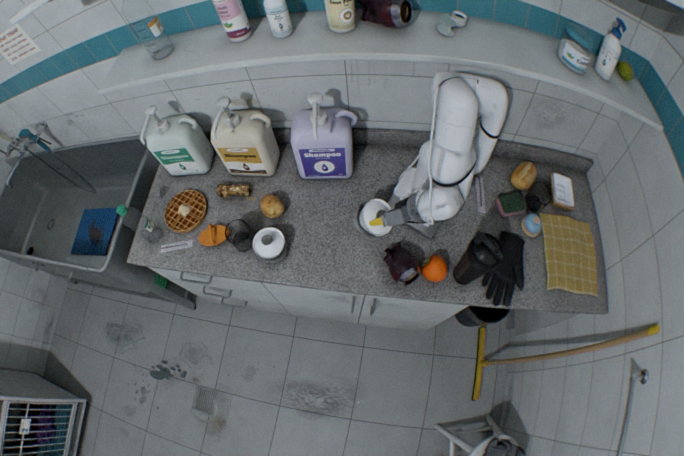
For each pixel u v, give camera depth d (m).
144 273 1.470
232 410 1.727
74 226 1.900
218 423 1.721
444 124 0.488
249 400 1.720
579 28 0.288
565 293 0.646
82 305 2.367
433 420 1.352
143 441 1.812
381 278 0.884
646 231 0.358
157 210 1.253
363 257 0.925
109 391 2.019
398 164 0.991
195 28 0.779
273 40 0.649
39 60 0.948
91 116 1.262
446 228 0.864
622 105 0.288
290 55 0.610
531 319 1.107
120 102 1.149
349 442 1.461
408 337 1.562
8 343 1.957
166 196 1.265
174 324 2.049
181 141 1.063
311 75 0.863
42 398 1.594
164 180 1.302
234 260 1.062
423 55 0.505
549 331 0.946
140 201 1.394
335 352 1.669
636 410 0.265
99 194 1.922
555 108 0.597
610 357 0.483
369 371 1.570
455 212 0.581
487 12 0.471
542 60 0.406
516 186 0.797
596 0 0.209
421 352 1.508
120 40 0.849
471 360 1.390
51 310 2.344
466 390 1.343
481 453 0.889
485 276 0.761
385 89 0.830
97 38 0.845
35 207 2.085
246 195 1.118
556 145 0.715
